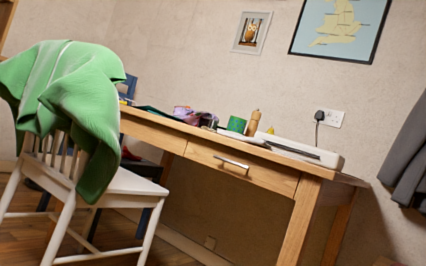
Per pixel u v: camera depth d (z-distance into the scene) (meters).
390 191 1.495
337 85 1.710
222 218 1.915
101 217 2.144
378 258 1.378
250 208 1.836
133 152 2.393
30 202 2.019
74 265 1.454
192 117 1.537
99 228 1.953
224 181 1.954
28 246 1.492
